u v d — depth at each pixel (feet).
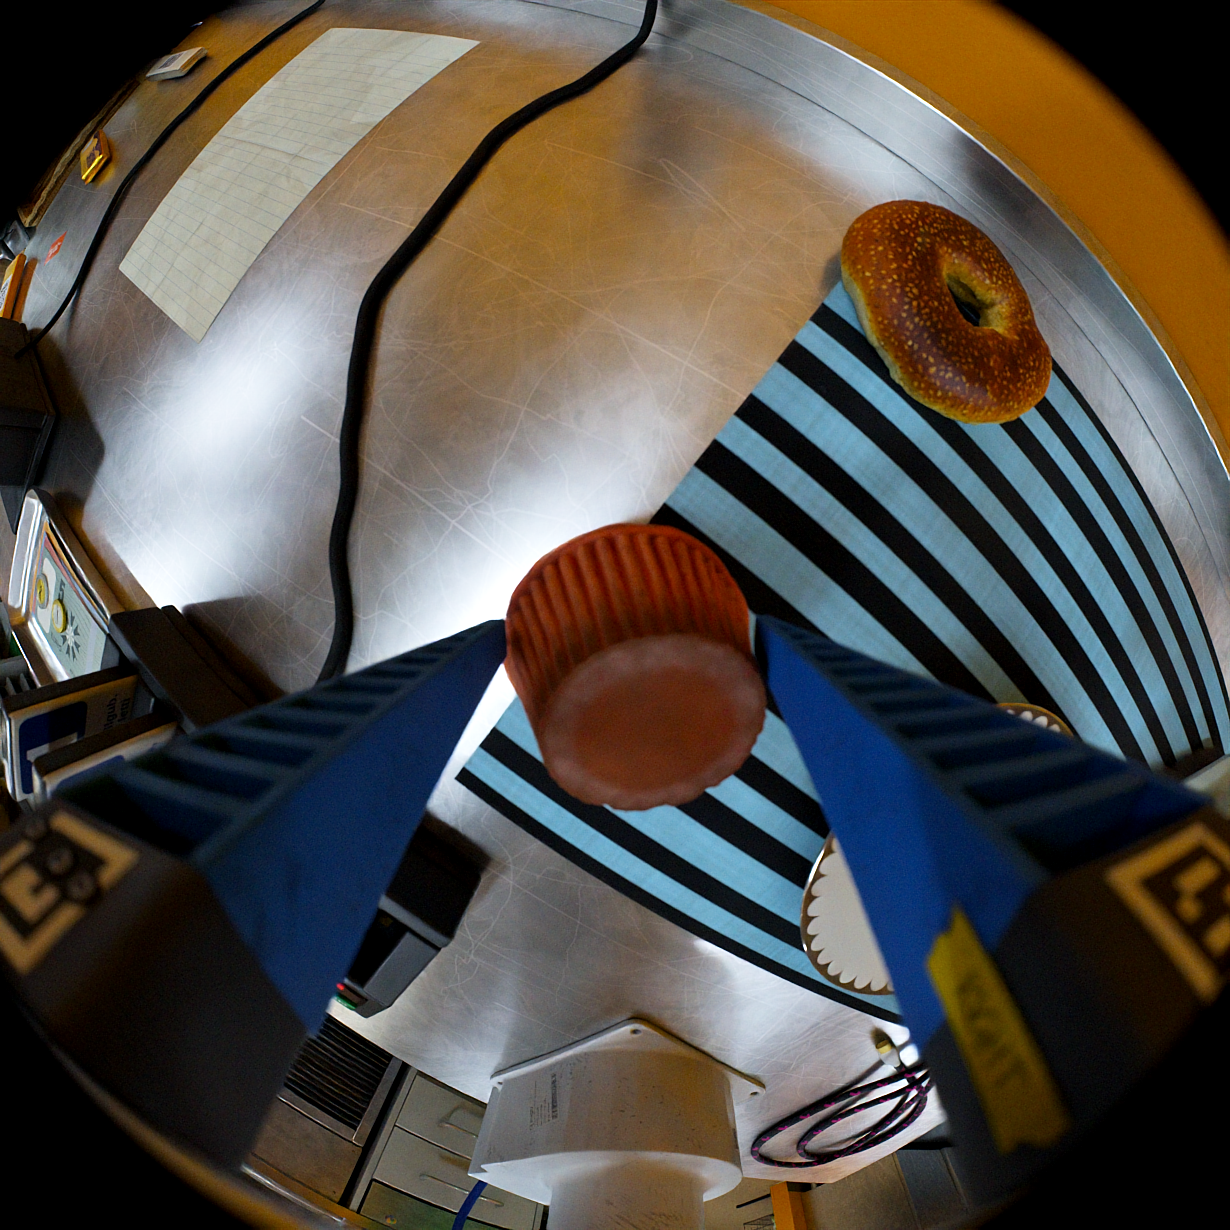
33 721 0.324
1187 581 0.546
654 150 0.542
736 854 0.638
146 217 0.572
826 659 0.309
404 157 0.555
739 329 0.573
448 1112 2.615
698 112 0.527
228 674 0.631
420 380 0.600
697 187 0.548
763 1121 0.740
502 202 0.563
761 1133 0.749
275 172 0.559
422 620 0.635
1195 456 0.456
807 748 0.284
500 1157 0.502
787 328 0.569
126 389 0.620
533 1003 0.706
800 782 0.622
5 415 0.468
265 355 0.604
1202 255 0.222
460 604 0.630
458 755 0.654
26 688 2.720
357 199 0.567
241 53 0.497
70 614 0.656
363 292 0.587
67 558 0.659
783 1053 0.703
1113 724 0.587
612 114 0.534
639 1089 0.593
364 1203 1.408
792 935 0.652
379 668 0.296
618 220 0.561
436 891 0.575
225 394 0.613
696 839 0.638
